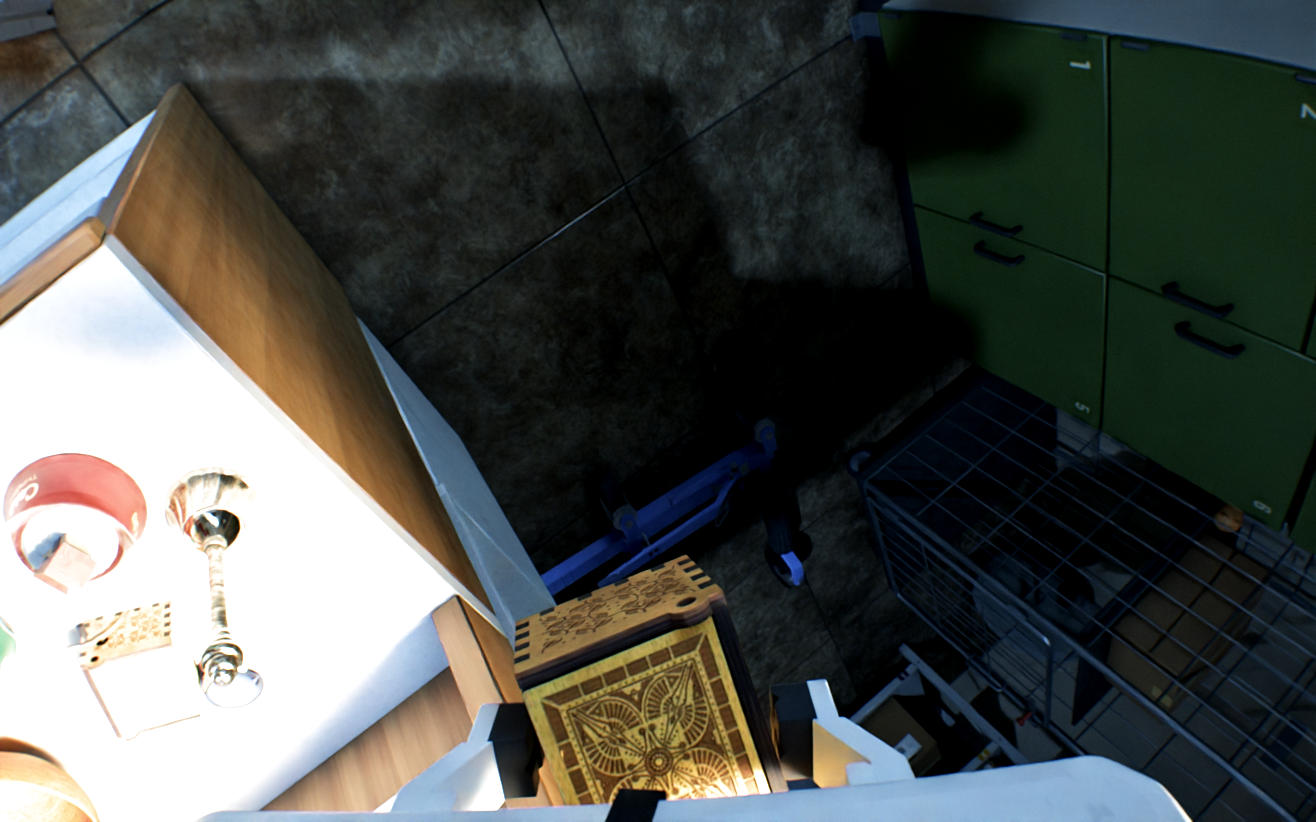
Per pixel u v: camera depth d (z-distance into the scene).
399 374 1.143
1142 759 2.664
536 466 1.582
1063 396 1.625
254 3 0.950
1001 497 2.426
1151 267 1.192
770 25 1.370
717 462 1.796
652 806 0.133
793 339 1.799
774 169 1.533
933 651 3.130
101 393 0.342
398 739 0.518
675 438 1.753
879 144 1.645
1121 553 2.652
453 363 1.370
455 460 1.056
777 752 0.176
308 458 0.417
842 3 1.424
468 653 0.477
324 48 1.024
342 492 0.438
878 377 2.039
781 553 1.996
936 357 2.134
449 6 1.083
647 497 1.799
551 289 1.402
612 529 1.717
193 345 0.356
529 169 1.271
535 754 0.183
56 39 0.842
